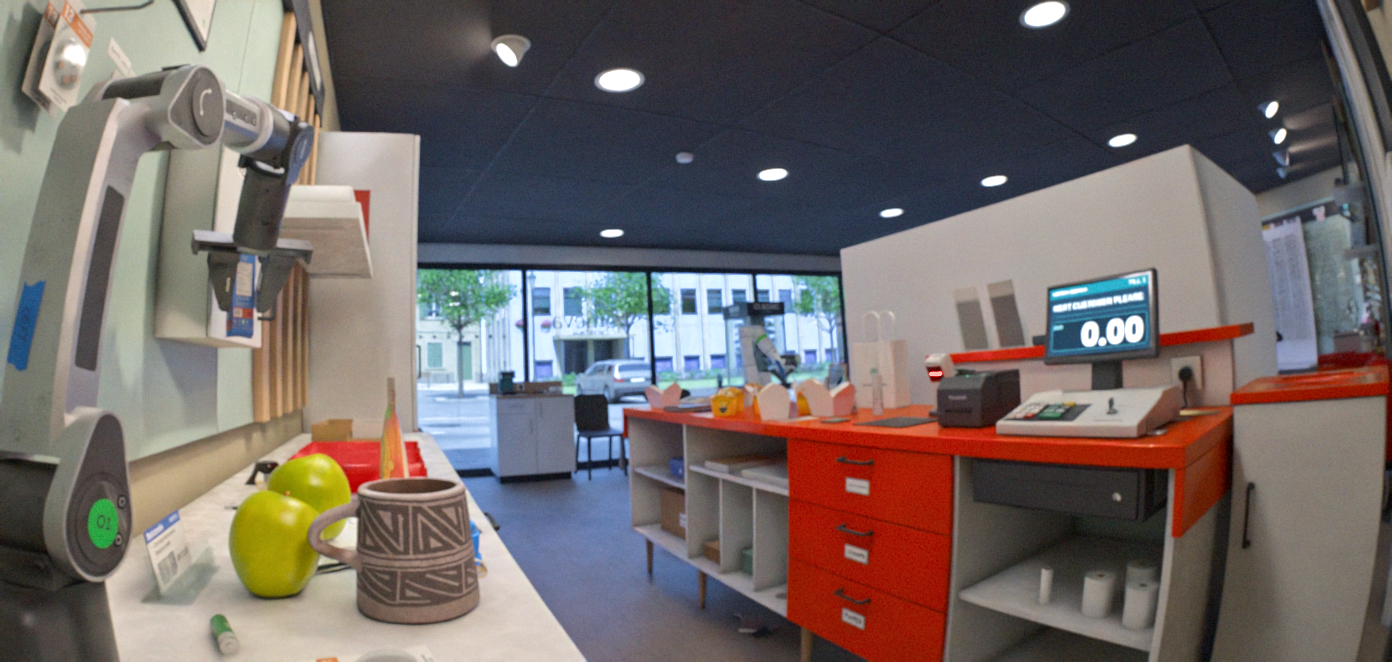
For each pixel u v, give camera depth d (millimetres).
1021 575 1086
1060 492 861
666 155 3855
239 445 1115
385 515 434
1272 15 1369
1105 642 995
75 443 234
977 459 1075
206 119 367
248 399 1138
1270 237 3722
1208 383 865
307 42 1560
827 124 3294
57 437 234
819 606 1519
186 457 795
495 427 5693
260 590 436
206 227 687
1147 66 2113
